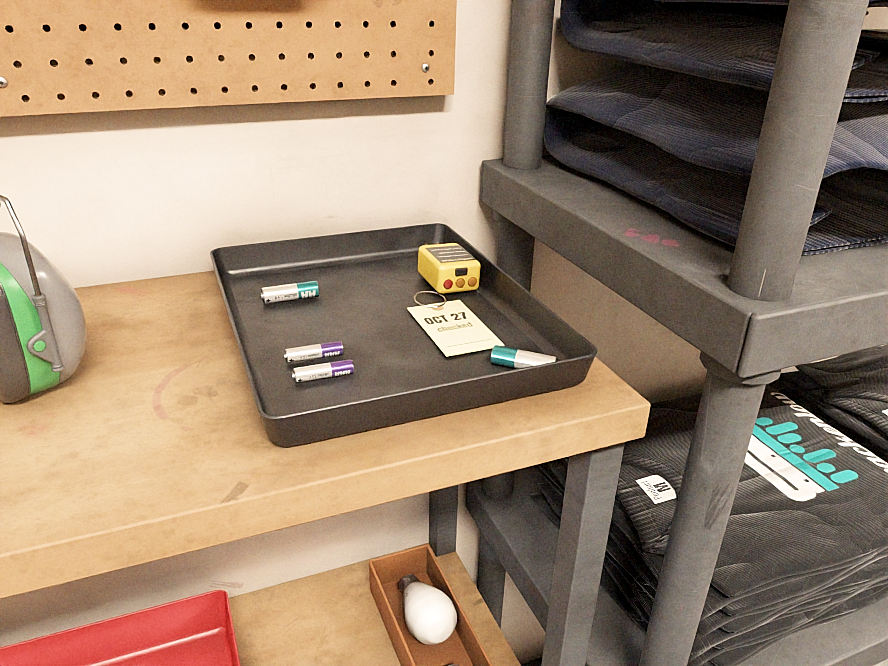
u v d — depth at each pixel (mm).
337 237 704
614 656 707
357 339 568
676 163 626
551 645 652
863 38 661
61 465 423
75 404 480
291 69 615
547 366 487
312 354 530
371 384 508
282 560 892
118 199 631
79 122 592
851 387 974
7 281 432
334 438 454
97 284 656
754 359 439
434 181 742
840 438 863
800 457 827
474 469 461
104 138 605
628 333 950
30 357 454
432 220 762
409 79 659
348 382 510
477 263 640
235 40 588
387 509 923
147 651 807
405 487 445
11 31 546
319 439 446
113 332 573
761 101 544
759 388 475
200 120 628
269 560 884
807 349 456
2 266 433
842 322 458
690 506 530
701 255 511
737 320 438
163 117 615
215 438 451
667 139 561
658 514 741
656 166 633
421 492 452
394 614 865
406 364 535
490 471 468
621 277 544
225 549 850
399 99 689
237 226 683
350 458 437
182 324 589
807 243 521
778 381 1128
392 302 631
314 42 613
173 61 577
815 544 706
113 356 539
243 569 874
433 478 450
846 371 1017
